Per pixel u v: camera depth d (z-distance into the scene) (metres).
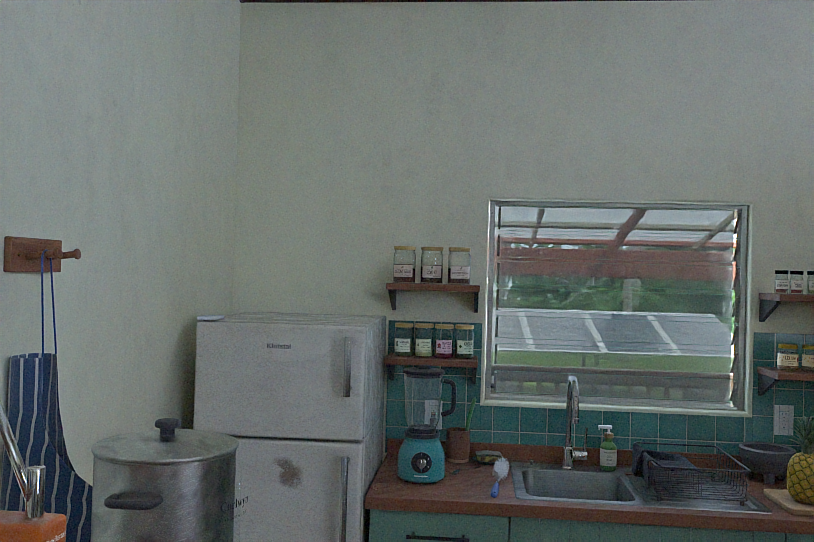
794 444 3.020
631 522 2.469
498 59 3.139
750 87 3.053
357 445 2.500
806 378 2.821
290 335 2.520
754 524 2.437
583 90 3.109
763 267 3.041
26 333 1.756
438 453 2.727
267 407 2.524
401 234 3.166
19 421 1.664
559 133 3.115
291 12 3.216
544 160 3.119
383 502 2.538
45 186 1.817
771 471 2.826
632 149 3.090
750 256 3.055
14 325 1.710
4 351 1.677
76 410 1.985
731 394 3.125
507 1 3.130
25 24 1.724
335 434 2.504
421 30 3.168
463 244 3.143
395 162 3.171
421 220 3.159
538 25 3.127
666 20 3.084
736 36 3.060
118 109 2.170
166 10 2.482
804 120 3.034
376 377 2.826
